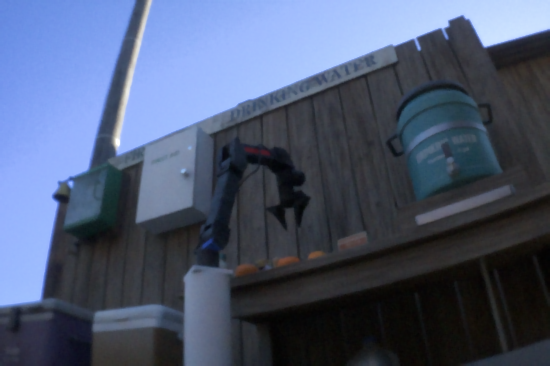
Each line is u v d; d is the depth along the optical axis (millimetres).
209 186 2095
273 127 2170
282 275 1122
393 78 2019
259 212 1916
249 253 1816
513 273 1324
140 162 2460
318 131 2034
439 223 1023
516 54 3014
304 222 1791
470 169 1246
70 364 1435
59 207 3040
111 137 3613
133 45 4387
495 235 973
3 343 1491
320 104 2123
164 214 1942
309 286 1103
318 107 2118
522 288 1282
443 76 1903
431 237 1030
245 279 1159
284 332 1547
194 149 2099
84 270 2177
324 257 1102
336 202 1782
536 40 2880
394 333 1384
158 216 1952
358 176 1807
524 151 1548
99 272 2121
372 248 1061
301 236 1759
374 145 1859
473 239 992
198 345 890
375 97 2002
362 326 1444
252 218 1913
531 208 968
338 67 2187
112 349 1362
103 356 1357
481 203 1004
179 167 2074
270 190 1959
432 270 994
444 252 1006
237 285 1159
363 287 1042
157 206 1990
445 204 1217
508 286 1308
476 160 1273
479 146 1314
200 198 1983
